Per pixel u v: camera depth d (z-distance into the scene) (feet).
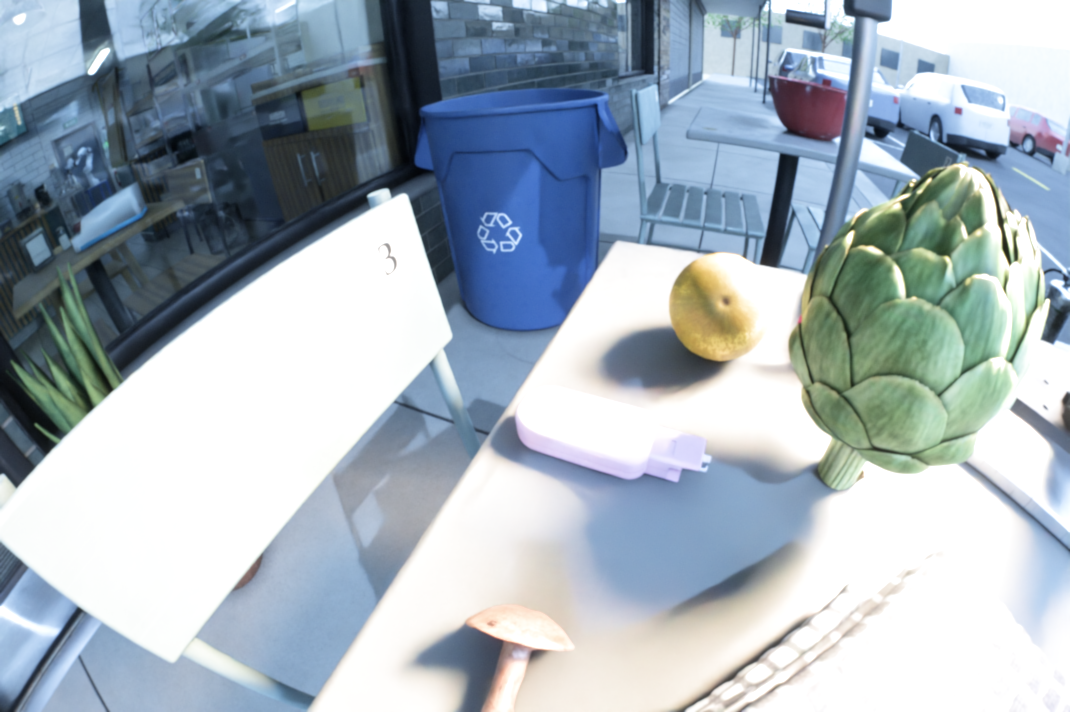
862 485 0.564
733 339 0.695
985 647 0.185
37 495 0.327
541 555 0.545
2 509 0.265
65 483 0.379
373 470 3.540
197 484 0.622
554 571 0.525
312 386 0.879
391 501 3.282
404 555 2.889
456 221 4.440
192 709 1.646
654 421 0.644
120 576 0.447
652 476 0.637
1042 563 0.332
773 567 0.489
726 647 0.413
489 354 4.756
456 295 5.823
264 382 0.763
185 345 0.598
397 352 1.126
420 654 0.432
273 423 0.788
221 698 1.787
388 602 0.489
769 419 0.704
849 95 1.497
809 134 2.977
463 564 0.537
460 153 3.799
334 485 3.404
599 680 0.402
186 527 0.592
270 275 0.755
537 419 0.662
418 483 3.427
